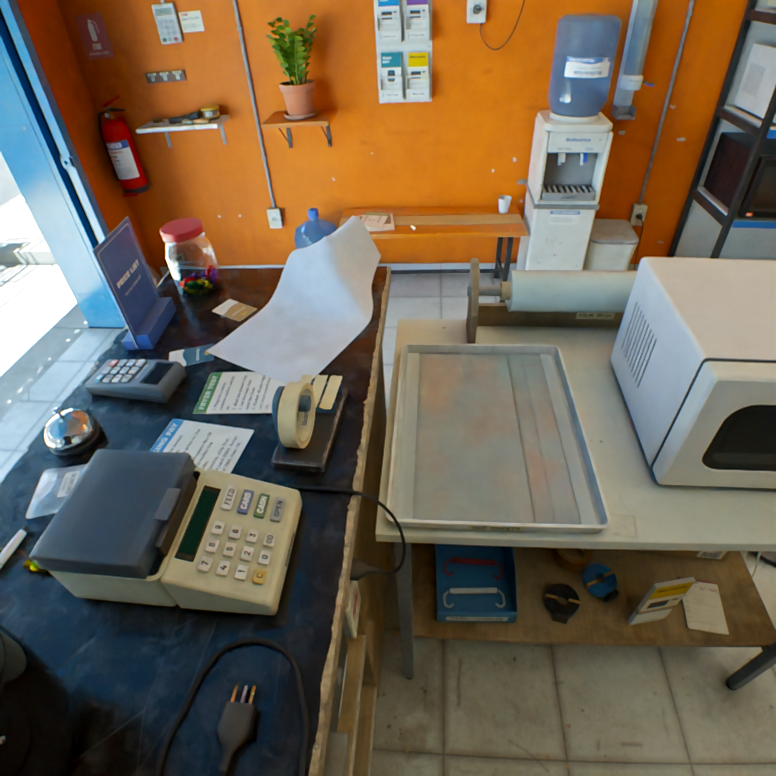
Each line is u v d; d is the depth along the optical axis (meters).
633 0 2.067
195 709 0.476
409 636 1.141
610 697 1.291
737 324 0.724
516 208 2.702
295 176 2.742
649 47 2.182
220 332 0.980
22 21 1.814
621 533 0.759
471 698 1.314
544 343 1.135
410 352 1.119
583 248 2.510
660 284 0.822
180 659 0.514
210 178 2.783
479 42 2.238
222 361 0.907
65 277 2.613
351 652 0.989
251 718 0.458
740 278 0.825
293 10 2.205
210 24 2.263
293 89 2.239
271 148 2.646
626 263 2.598
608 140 2.151
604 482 0.834
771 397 0.652
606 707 1.273
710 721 1.225
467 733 1.250
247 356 0.913
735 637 1.148
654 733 1.217
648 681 1.313
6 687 0.346
